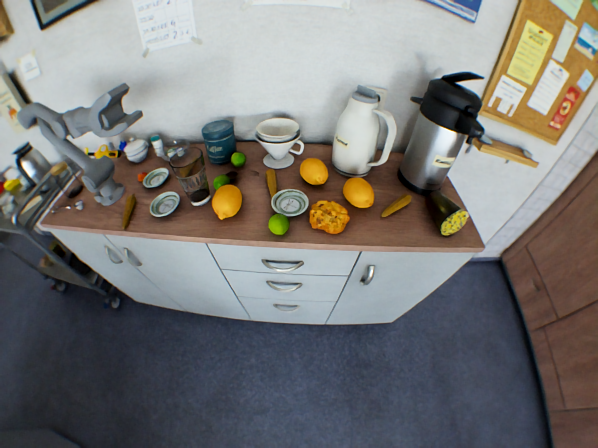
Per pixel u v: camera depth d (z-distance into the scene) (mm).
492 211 1073
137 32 437
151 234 516
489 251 1419
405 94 642
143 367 948
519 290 1201
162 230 524
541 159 742
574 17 244
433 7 398
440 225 532
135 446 645
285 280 704
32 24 270
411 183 653
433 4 387
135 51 486
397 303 893
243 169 691
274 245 533
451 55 504
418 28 459
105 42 431
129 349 996
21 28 257
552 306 885
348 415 899
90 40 407
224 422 836
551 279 930
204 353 1066
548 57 389
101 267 759
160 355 1014
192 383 947
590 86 389
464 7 370
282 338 1167
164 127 741
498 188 931
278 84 642
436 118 476
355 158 624
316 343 1158
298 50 551
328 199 620
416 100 514
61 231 543
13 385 570
